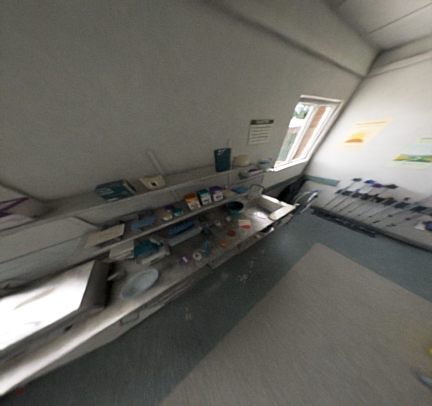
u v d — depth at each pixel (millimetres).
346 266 1318
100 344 814
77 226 637
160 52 396
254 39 505
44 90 333
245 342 899
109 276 747
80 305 526
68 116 384
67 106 370
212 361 835
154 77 426
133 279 702
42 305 533
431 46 856
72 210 399
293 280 1241
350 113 1314
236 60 520
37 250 611
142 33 354
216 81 533
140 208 777
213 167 793
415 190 1246
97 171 522
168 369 822
